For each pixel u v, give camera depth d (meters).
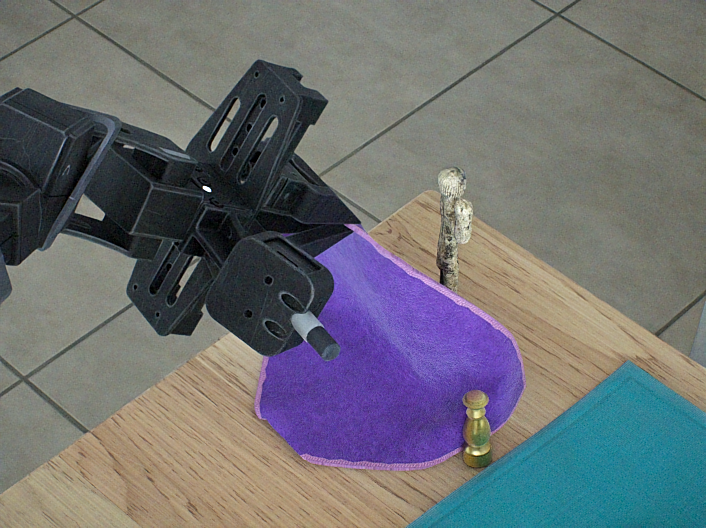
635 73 2.556
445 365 1.150
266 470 1.143
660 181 2.412
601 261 2.315
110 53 2.579
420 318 1.125
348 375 1.192
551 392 1.186
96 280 2.289
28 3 2.655
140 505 1.124
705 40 2.606
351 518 1.119
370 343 1.208
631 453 1.149
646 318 2.251
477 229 1.284
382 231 1.282
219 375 1.195
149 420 1.169
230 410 1.175
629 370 1.195
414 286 1.110
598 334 1.220
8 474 2.086
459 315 1.122
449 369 1.153
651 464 1.144
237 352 1.208
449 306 1.119
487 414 1.142
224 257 0.952
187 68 2.558
